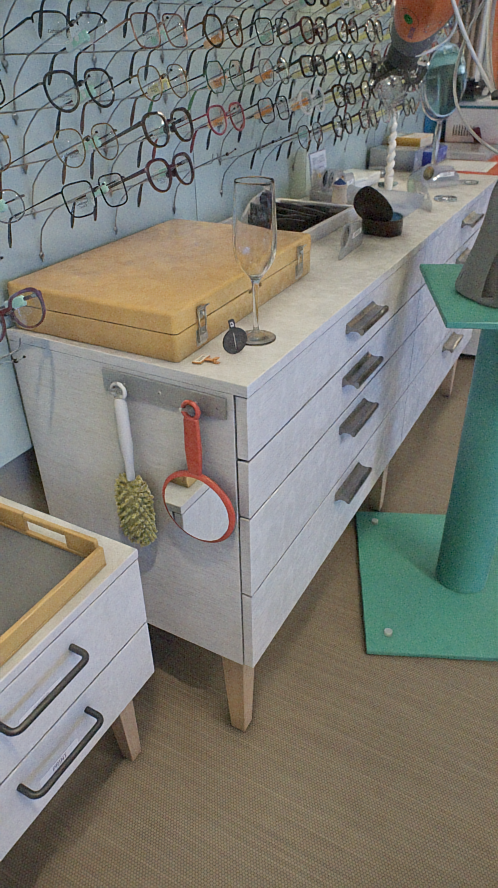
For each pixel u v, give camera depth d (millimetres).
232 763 1185
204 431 874
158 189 996
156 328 846
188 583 1060
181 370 842
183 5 1152
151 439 934
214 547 982
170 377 855
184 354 866
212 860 1045
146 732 1241
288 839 1070
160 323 839
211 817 1103
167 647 1415
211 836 1076
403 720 1254
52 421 1028
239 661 1097
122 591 935
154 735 1235
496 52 964
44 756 865
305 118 1671
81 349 913
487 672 1346
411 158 2043
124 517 1014
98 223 1099
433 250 1478
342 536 1722
